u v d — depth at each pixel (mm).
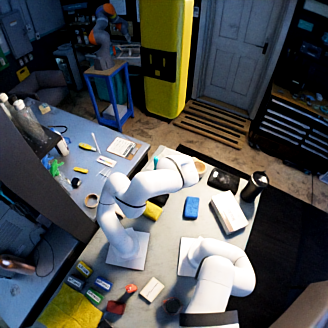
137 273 825
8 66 2221
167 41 124
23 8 1916
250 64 2141
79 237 829
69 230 735
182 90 168
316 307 816
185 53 138
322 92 1724
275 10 1485
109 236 656
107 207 682
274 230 1780
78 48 2846
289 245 1669
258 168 2274
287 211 1903
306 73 1691
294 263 1550
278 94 1673
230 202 992
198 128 2566
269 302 1353
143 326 676
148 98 178
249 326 1242
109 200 659
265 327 1218
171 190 597
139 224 977
